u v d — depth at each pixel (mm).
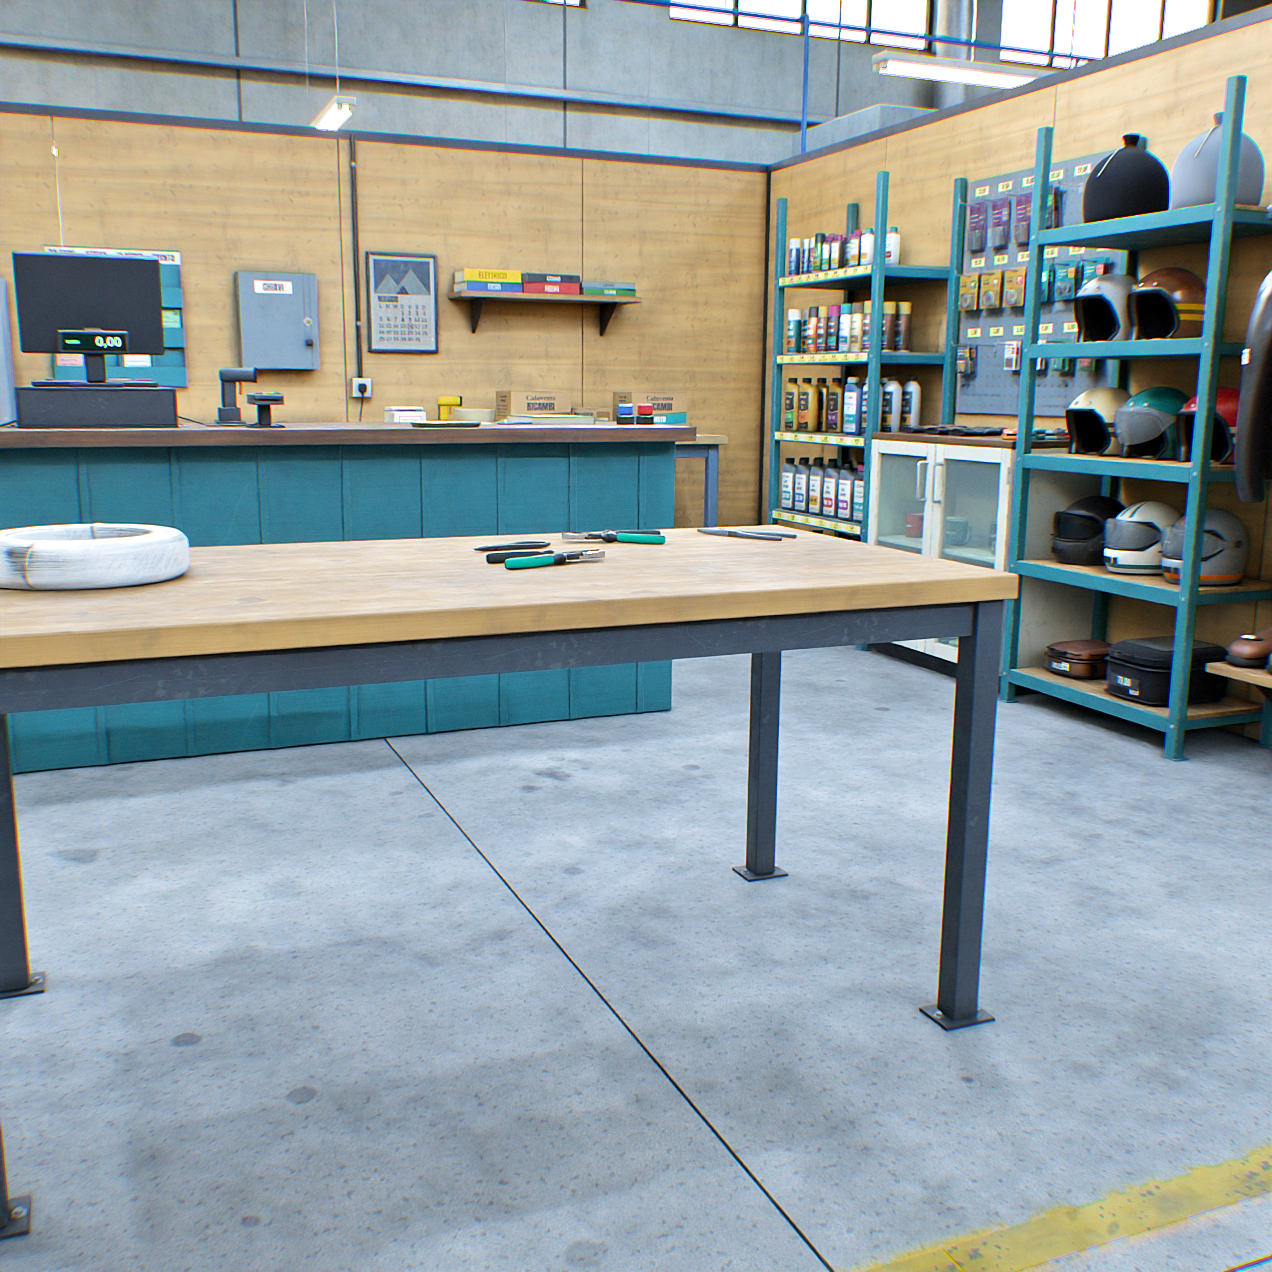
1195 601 3707
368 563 2136
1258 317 3230
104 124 5413
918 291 5488
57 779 3530
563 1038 2148
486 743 3917
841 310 5358
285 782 3518
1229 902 2741
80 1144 1839
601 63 10246
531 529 4023
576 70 10180
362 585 1901
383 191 5896
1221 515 3827
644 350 6527
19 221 5357
